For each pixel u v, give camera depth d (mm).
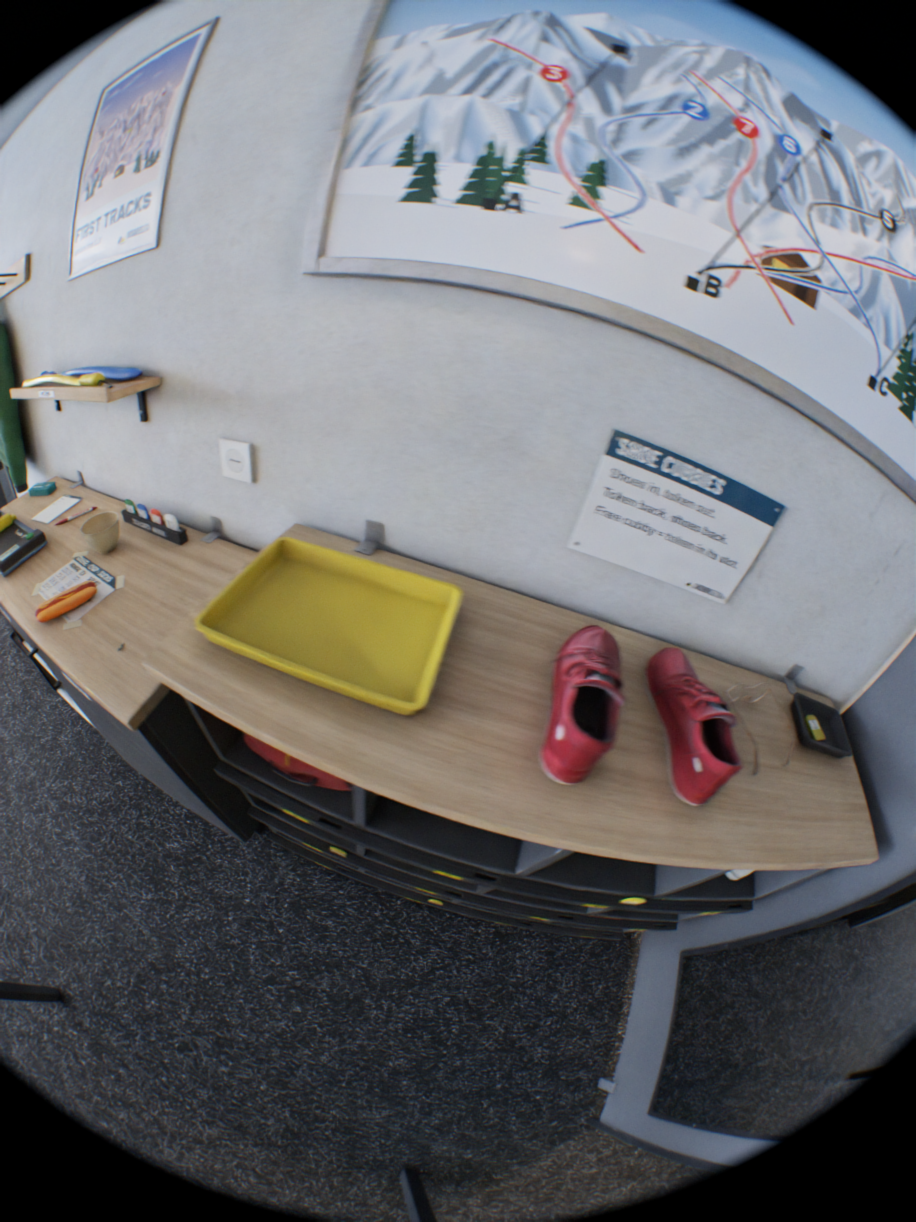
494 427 522
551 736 414
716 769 343
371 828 582
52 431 810
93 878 697
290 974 701
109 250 430
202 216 388
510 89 204
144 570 667
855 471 357
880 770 395
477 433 534
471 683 489
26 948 351
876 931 186
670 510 505
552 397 474
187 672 411
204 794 688
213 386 594
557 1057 545
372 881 940
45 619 486
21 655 1199
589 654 488
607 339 406
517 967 821
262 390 578
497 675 507
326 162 308
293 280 451
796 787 394
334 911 902
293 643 480
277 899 887
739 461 432
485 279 386
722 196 226
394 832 583
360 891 973
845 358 275
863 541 402
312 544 600
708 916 659
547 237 339
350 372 526
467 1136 294
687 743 405
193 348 554
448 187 322
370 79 210
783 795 385
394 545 692
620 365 420
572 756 366
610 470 502
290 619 511
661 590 587
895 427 281
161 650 424
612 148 234
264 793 607
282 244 415
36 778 848
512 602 631
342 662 473
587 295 365
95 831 826
